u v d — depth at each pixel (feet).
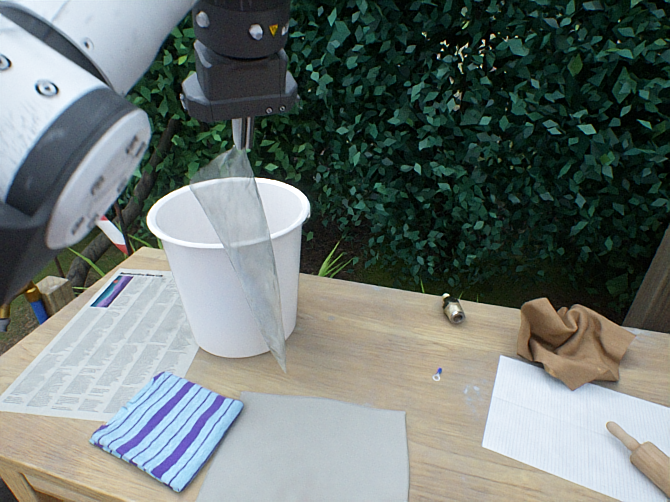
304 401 2.260
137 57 0.760
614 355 2.471
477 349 2.617
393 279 8.153
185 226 2.663
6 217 0.505
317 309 2.946
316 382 2.381
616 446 2.034
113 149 0.560
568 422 2.155
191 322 2.497
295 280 2.529
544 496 1.827
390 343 2.659
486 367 2.487
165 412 2.148
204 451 1.956
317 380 2.394
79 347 2.592
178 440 2.014
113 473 1.900
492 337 2.712
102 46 0.690
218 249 2.059
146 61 0.794
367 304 2.999
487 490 1.851
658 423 2.146
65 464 1.932
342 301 3.027
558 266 8.589
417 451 2.016
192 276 2.197
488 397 2.297
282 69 1.364
